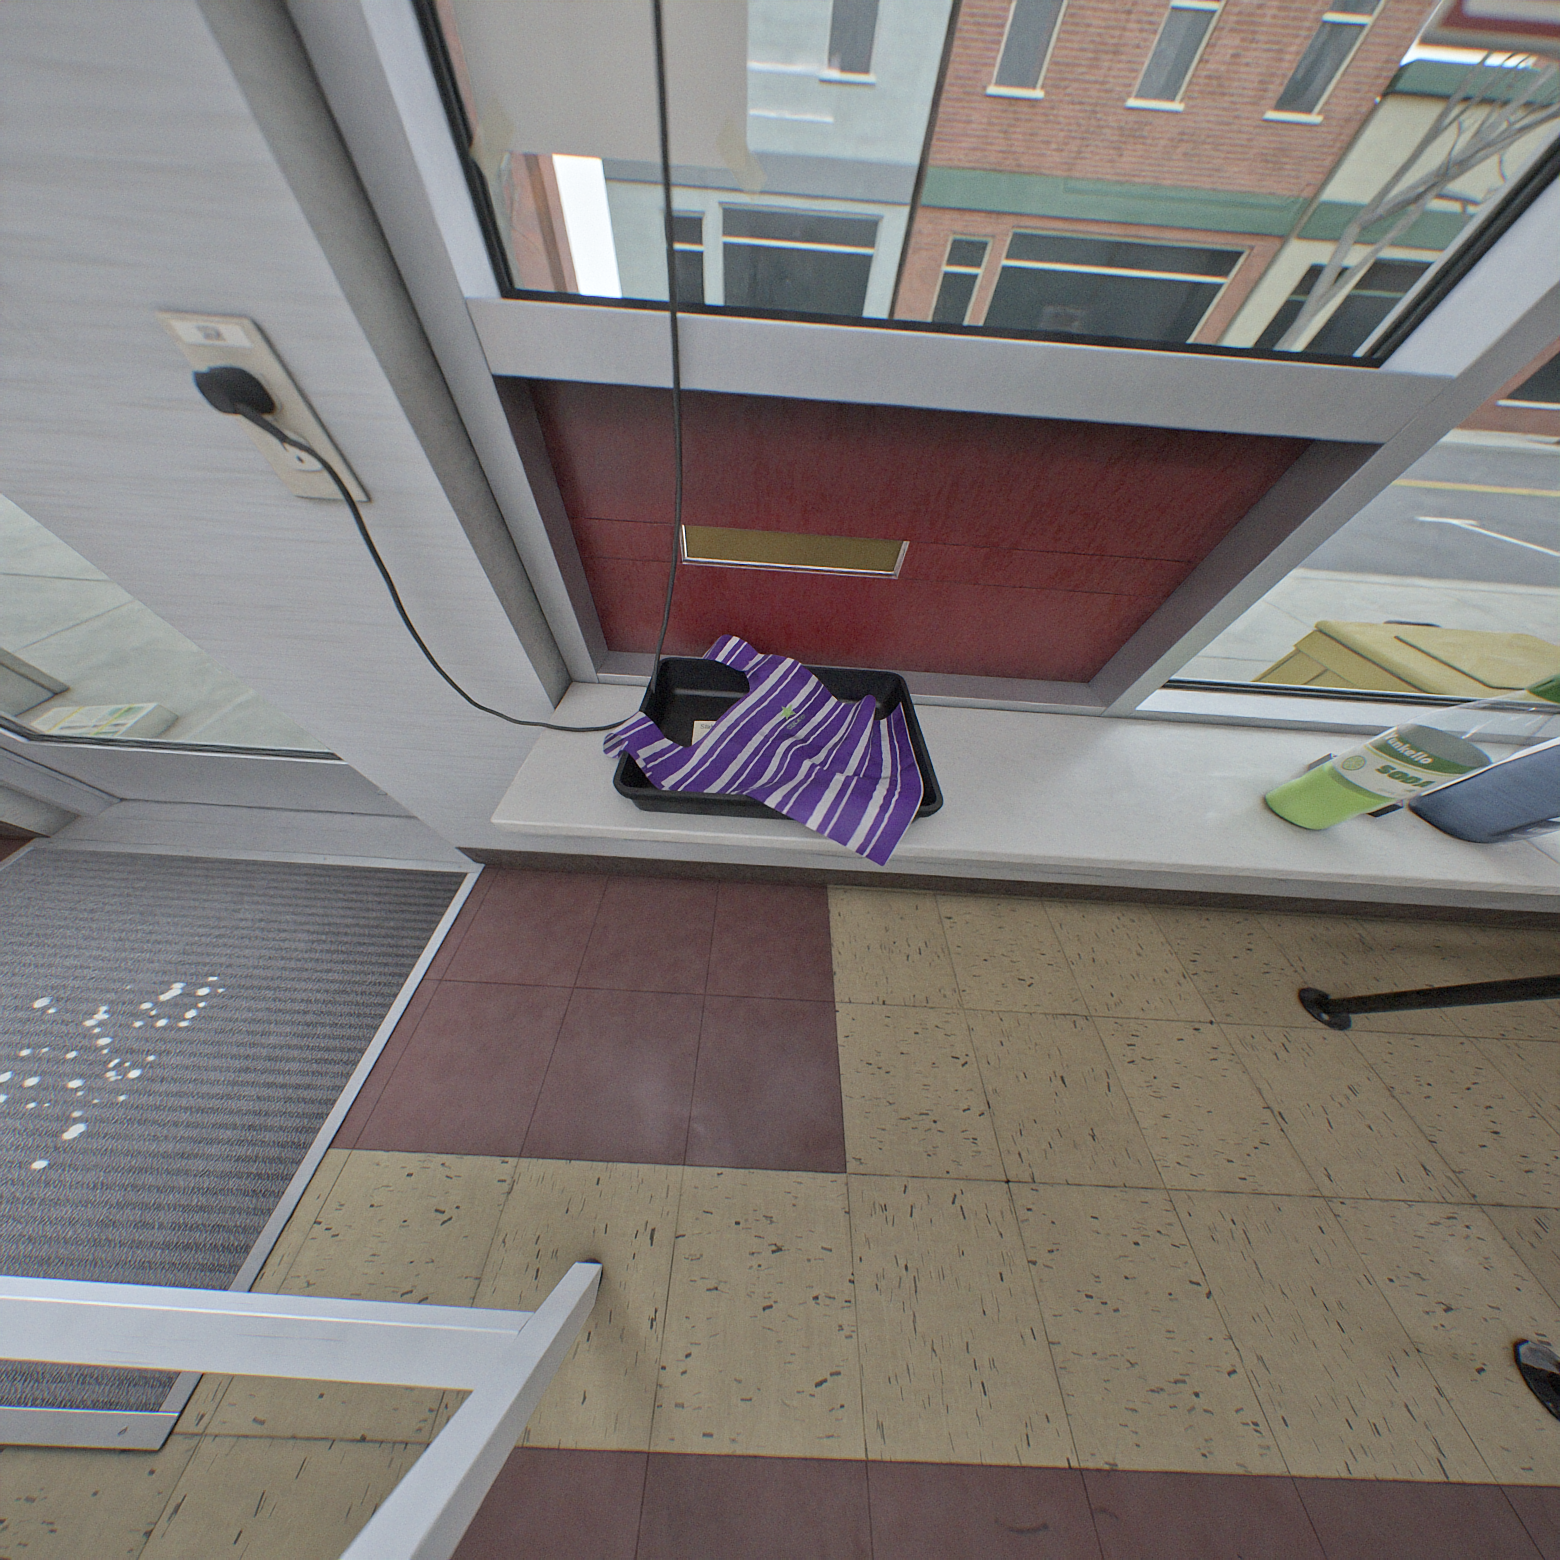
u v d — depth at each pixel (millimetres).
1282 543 431
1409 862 485
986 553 511
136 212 247
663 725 568
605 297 354
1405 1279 676
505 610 462
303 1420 540
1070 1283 654
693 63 272
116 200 244
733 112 285
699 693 620
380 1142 720
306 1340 455
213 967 883
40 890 971
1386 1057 892
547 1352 442
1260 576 459
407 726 634
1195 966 1002
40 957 878
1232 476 436
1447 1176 766
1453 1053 905
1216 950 1032
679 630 622
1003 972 968
